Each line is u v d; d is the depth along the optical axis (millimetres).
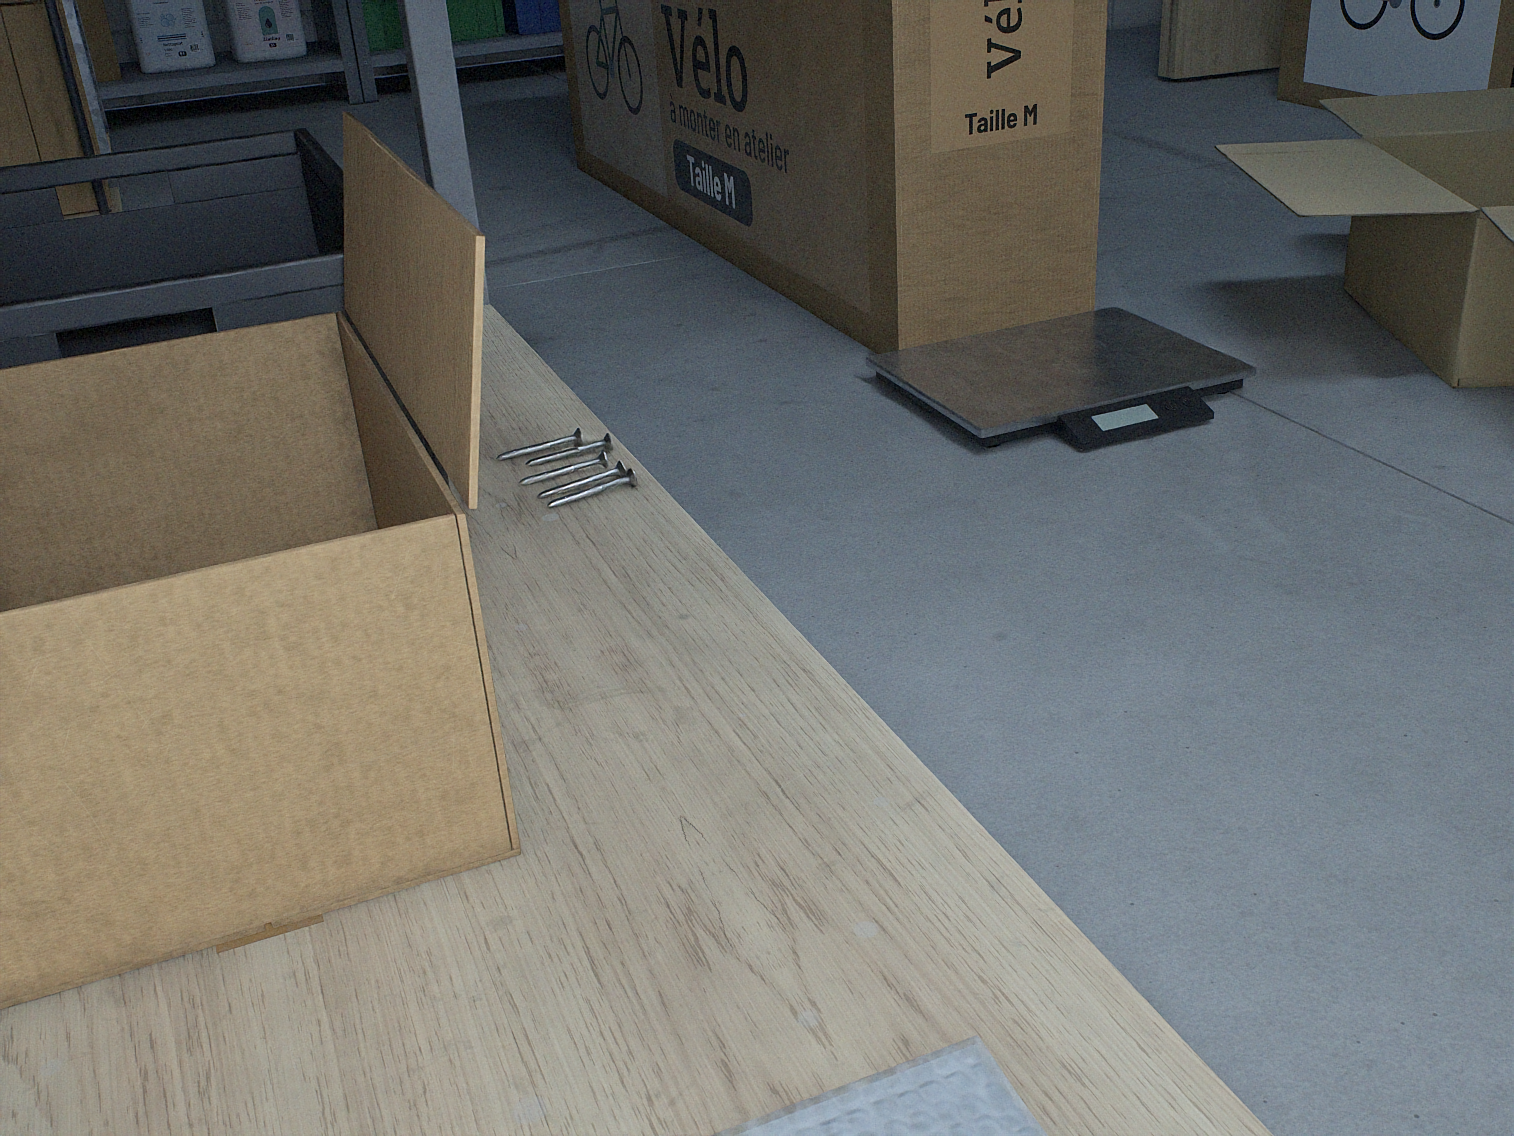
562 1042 618
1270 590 1370
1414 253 1869
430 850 707
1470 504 1508
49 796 623
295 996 652
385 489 891
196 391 908
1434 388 1783
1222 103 3373
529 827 750
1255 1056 876
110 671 611
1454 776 1105
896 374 1837
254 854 671
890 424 1783
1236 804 1090
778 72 2093
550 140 3449
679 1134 572
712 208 2463
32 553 908
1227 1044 886
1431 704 1190
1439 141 2037
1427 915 974
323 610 637
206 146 1382
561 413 1264
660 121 2603
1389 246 1951
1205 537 1472
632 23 2621
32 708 605
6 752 608
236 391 918
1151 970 944
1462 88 2902
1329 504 1522
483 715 689
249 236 1428
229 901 676
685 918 682
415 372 733
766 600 948
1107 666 1270
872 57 1826
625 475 1115
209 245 1418
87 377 881
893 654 1308
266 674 639
